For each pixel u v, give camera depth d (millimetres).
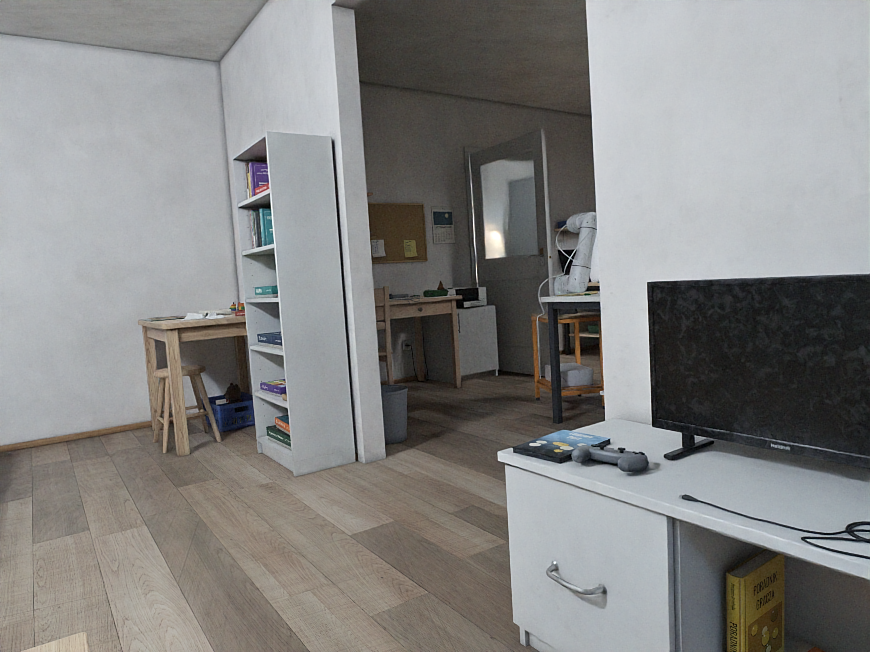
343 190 2848
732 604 1077
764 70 1221
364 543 2035
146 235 4043
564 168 6279
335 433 2915
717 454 1247
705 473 1140
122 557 2033
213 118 4268
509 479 1368
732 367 1161
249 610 1648
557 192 6230
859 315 970
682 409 1262
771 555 1142
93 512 2486
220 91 4289
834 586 1167
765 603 1112
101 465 3192
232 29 3751
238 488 2688
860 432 985
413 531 2112
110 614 1664
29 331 3679
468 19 3843
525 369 5208
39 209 3690
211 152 4268
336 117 2836
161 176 4085
